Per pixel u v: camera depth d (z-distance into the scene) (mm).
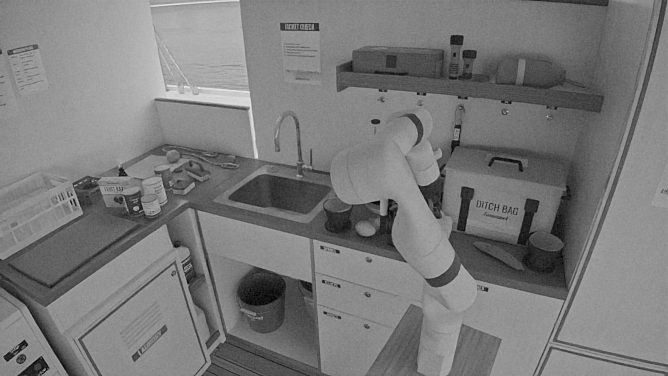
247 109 1953
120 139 2039
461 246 1353
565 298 1117
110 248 1360
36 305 1154
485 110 1485
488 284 1224
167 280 1573
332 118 1781
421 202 606
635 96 823
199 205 1622
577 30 1230
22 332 1106
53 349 1325
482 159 1394
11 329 1069
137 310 1441
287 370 1932
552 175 1268
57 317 1149
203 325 1946
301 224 1496
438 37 1434
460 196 1353
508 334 1281
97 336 1278
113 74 1918
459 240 1386
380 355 1014
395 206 1297
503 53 1366
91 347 1258
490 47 1375
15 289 1198
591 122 1210
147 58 2098
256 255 1636
